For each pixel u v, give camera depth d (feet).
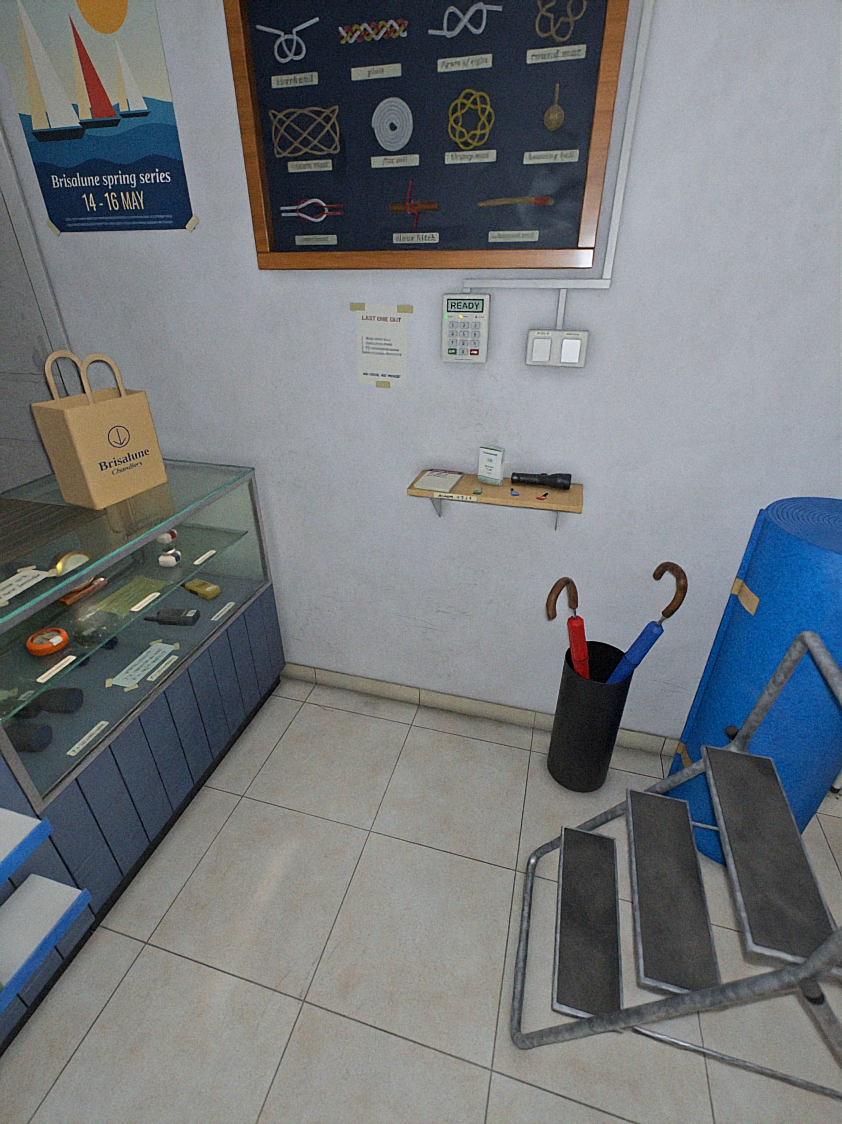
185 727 5.149
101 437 4.579
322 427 5.389
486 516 5.355
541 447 4.869
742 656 4.231
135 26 4.169
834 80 3.282
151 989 4.160
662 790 4.134
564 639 5.801
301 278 4.743
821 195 3.545
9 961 3.192
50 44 4.391
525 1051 3.822
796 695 3.957
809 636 3.159
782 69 3.321
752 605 4.075
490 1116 3.530
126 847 4.578
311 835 5.287
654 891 3.501
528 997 4.105
